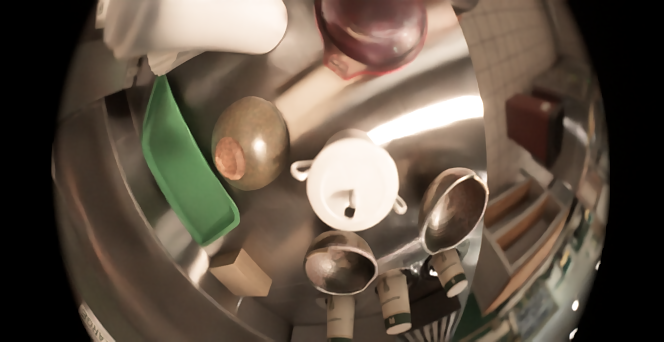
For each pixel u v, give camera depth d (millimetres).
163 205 297
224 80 195
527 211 675
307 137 226
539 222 643
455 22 134
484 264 833
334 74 190
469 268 340
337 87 196
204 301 324
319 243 225
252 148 170
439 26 143
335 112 209
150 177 272
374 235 289
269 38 144
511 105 752
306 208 274
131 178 204
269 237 314
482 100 887
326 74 190
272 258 343
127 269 131
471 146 205
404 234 285
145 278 177
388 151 224
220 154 168
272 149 188
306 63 186
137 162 232
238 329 373
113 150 156
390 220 273
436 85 179
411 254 308
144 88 188
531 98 550
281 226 297
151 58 104
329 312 363
